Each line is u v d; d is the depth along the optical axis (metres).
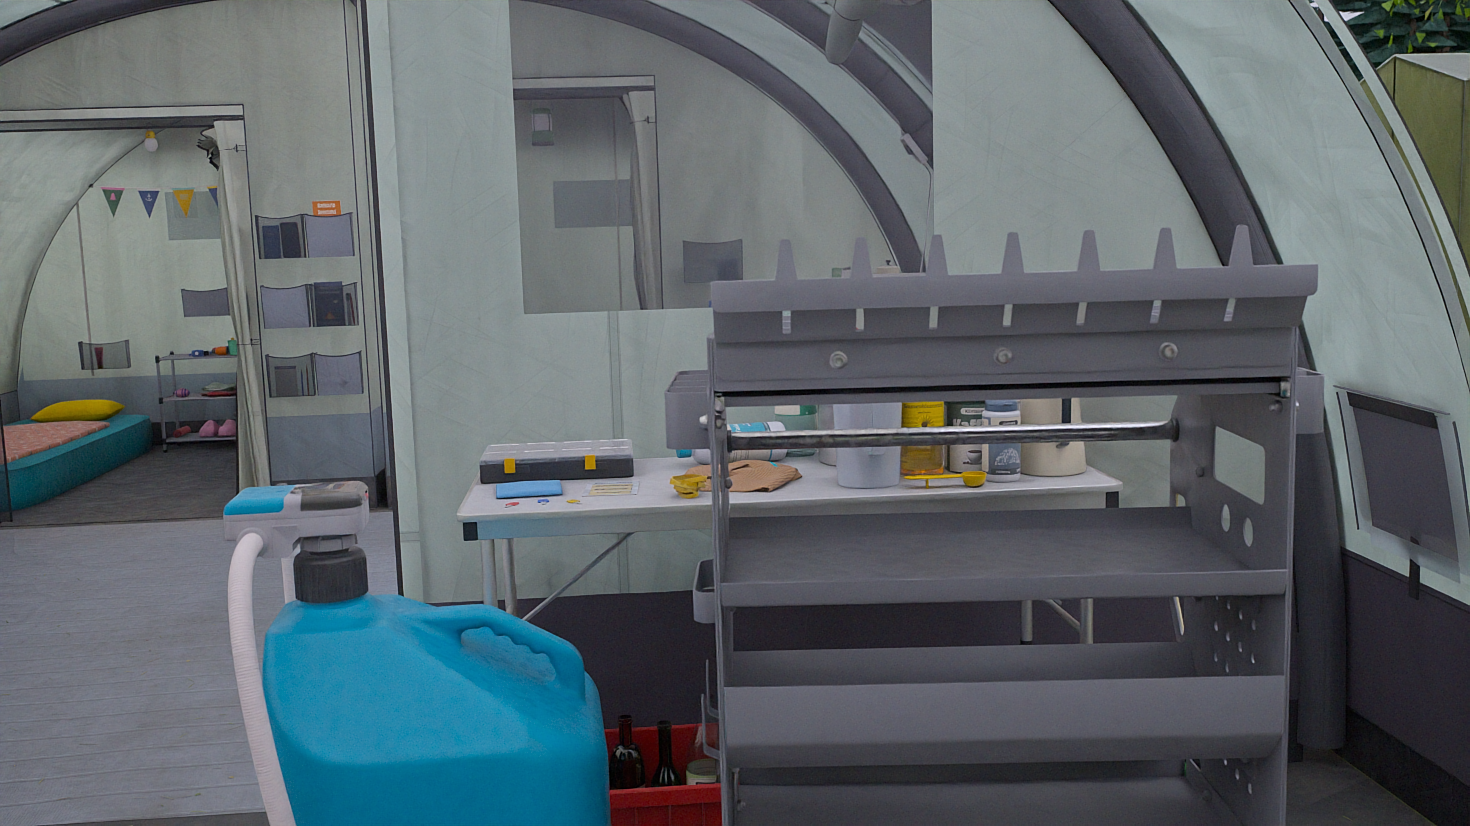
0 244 7.056
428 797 1.641
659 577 2.693
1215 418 1.781
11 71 5.524
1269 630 1.606
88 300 7.789
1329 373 2.685
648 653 2.717
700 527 2.171
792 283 1.443
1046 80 2.638
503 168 2.572
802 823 1.825
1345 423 2.670
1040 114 2.646
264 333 5.745
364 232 5.827
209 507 6.001
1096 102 2.652
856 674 1.906
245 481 5.743
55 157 6.850
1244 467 2.777
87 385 7.846
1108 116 2.658
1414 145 2.093
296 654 1.704
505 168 2.572
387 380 2.591
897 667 1.910
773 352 1.519
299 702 1.666
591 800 1.708
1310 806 2.654
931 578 1.551
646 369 2.642
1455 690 2.454
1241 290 1.432
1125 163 2.673
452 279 2.590
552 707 1.771
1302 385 1.561
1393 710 2.677
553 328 2.619
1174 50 2.601
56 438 6.738
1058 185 2.666
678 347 2.643
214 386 7.740
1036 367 1.514
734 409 2.667
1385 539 2.614
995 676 1.895
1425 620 2.527
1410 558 2.533
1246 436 1.666
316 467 5.839
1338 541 2.780
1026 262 2.681
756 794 1.923
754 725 1.581
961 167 2.647
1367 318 2.459
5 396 7.663
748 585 1.557
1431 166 8.298
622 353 2.636
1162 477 2.759
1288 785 2.755
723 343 1.519
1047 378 1.519
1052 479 2.274
